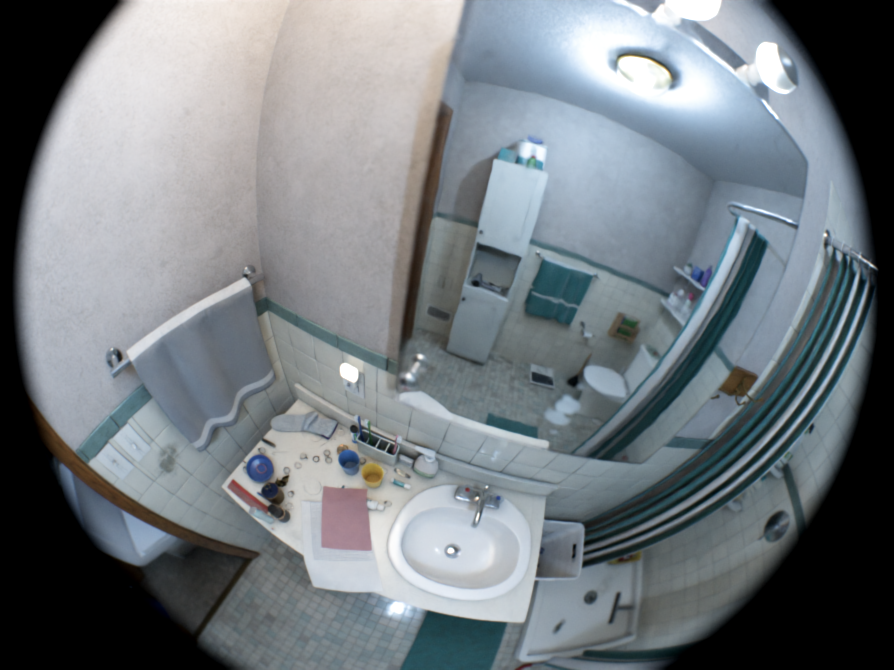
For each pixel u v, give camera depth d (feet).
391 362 1.868
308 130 1.297
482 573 1.515
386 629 1.310
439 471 2.351
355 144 1.266
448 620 1.629
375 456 2.262
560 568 1.962
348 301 1.770
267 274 1.986
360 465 2.210
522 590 1.129
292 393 2.854
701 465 1.202
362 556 1.330
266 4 0.670
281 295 2.029
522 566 1.367
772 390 0.745
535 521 1.865
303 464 1.999
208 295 1.437
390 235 1.448
